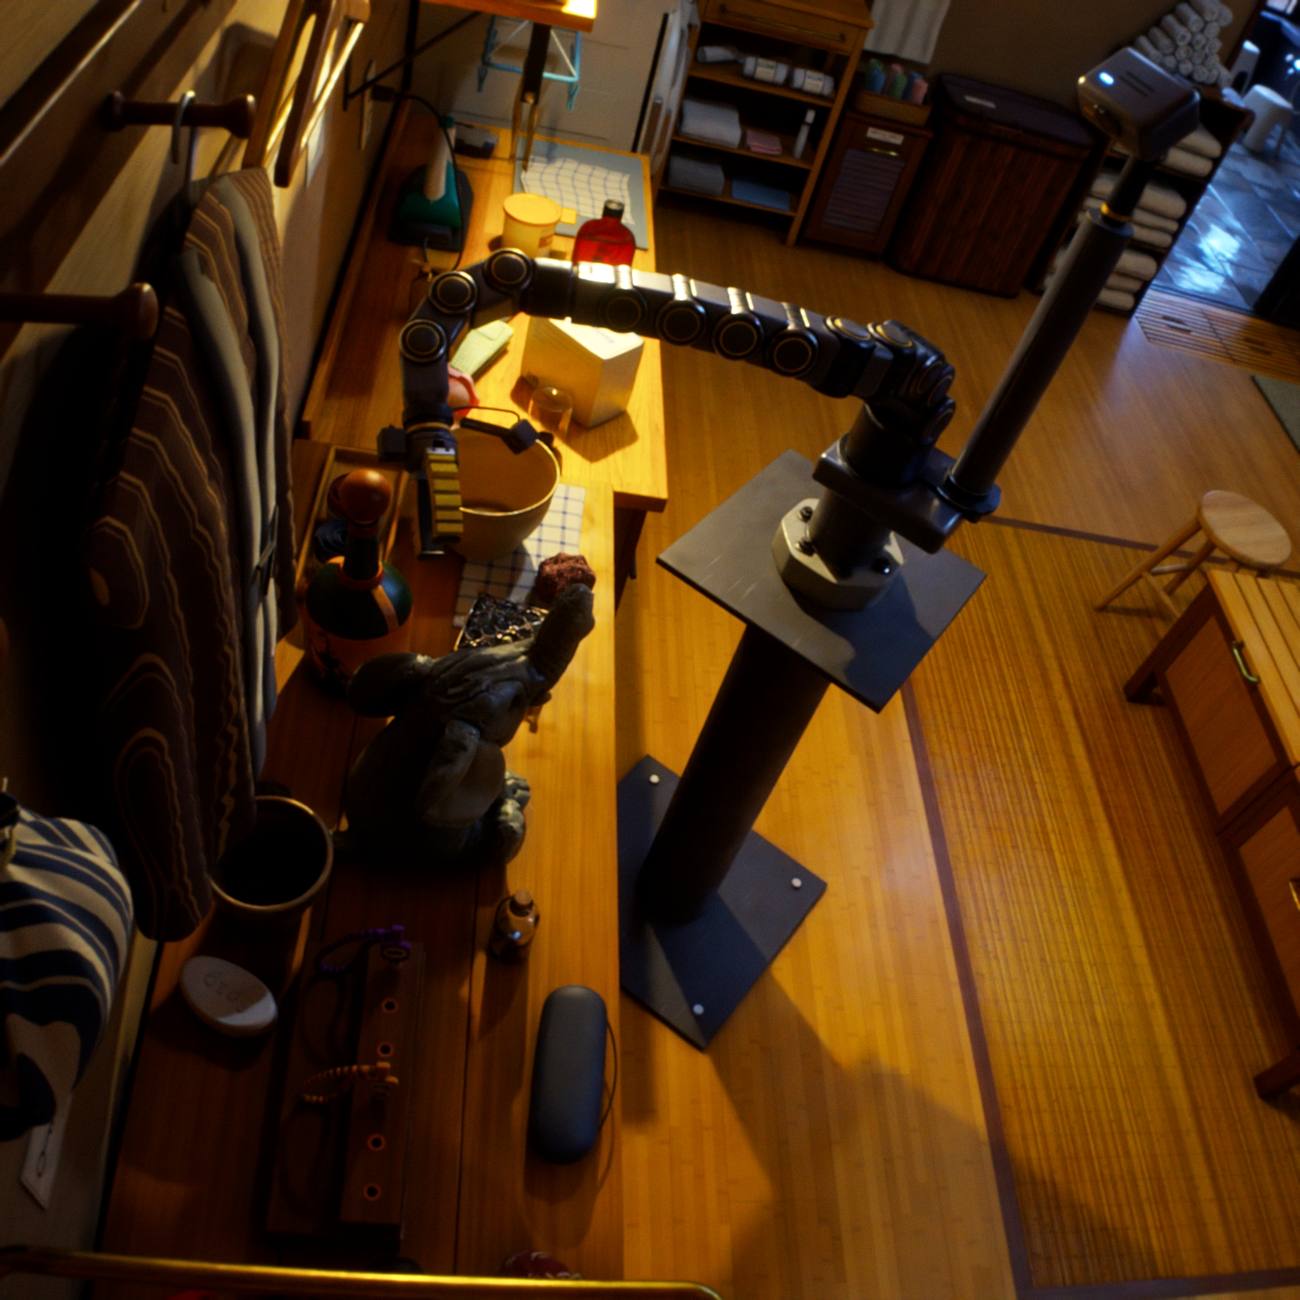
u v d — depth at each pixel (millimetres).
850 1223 1844
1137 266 4063
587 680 1288
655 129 2340
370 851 1087
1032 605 2987
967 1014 2155
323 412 1544
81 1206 786
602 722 1255
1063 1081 2107
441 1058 975
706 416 3171
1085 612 3025
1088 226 1104
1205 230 5124
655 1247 1749
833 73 3771
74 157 497
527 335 1639
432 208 1841
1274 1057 2250
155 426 541
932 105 3611
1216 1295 1888
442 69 2148
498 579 1351
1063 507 3314
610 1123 974
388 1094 874
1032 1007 2199
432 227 1845
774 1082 1979
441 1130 935
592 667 1301
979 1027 2143
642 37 2121
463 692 973
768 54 3713
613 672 1304
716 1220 1799
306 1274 462
